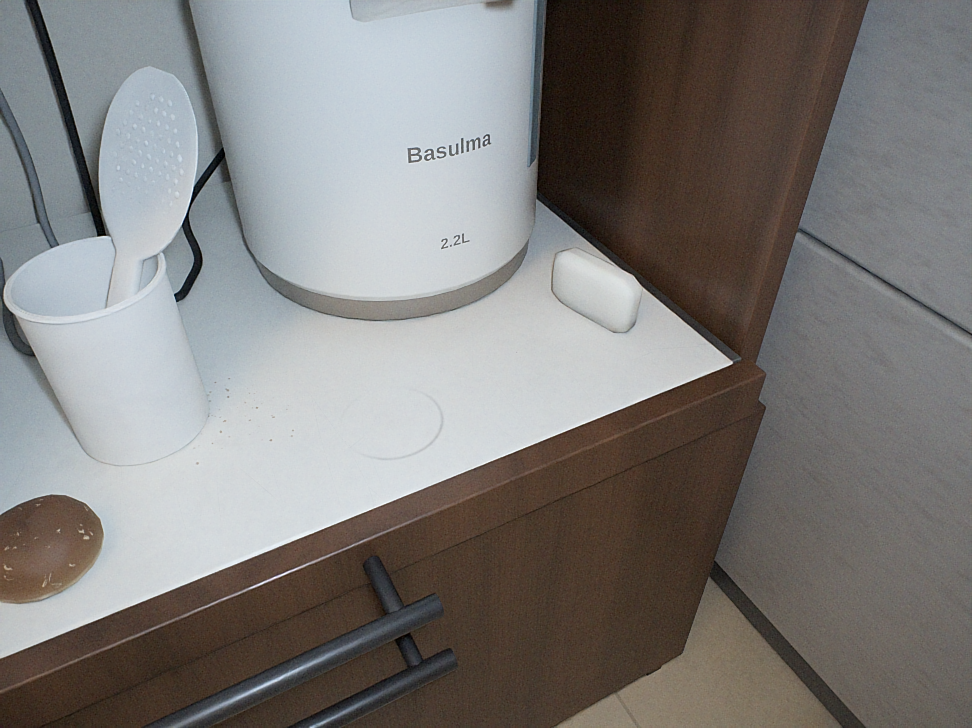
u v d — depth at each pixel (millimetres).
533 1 423
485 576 460
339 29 376
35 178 550
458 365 473
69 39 554
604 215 579
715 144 452
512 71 431
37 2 489
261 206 469
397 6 333
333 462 412
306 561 364
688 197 488
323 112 405
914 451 535
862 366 553
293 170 434
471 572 450
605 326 497
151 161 371
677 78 463
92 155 607
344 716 391
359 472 407
